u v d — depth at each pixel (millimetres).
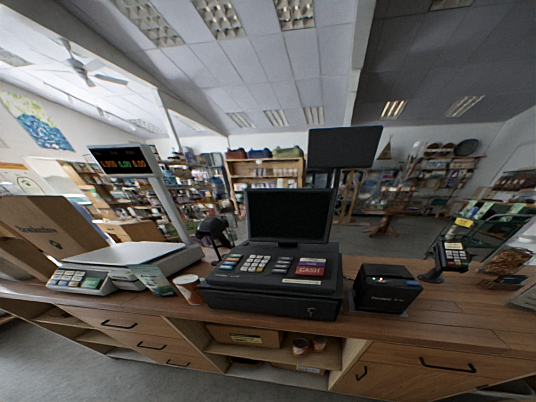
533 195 4209
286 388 1167
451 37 2899
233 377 1235
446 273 762
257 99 4561
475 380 599
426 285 671
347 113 3839
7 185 4397
